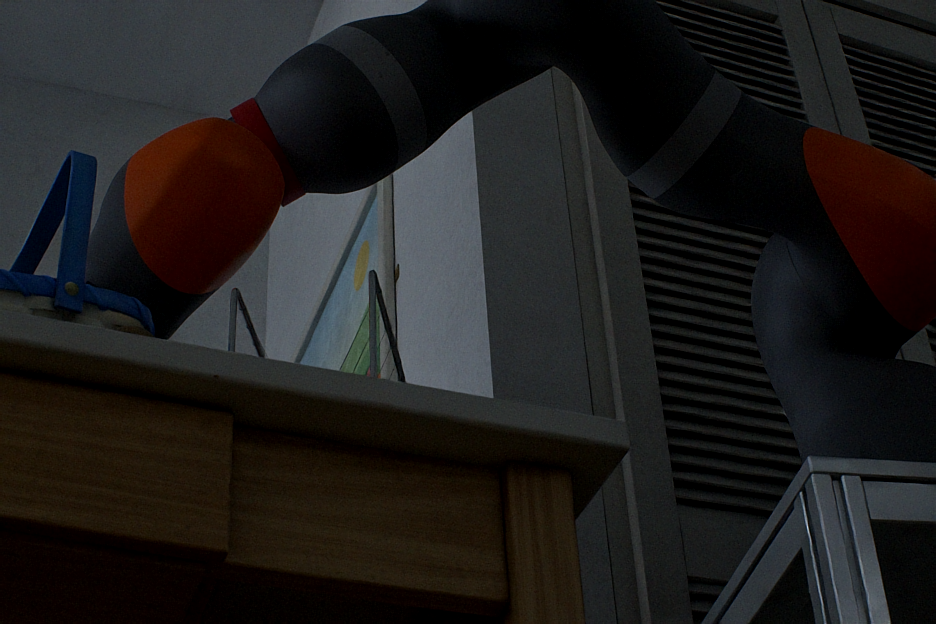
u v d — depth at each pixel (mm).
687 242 2181
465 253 1990
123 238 1274
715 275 2175
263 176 1314
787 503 1198
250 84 3410
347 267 2554
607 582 1692
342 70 1360
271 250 3267
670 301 1961
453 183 2096
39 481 897
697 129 1480
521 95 2131
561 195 2038
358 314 2428
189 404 970
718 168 1486
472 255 1961
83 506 898
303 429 1003
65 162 1158
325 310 2650
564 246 1982
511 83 1529
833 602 1096
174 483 931
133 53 3315
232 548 938
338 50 1373
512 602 984
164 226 1275
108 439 932
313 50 1381
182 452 946
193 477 938
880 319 1502
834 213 1473
